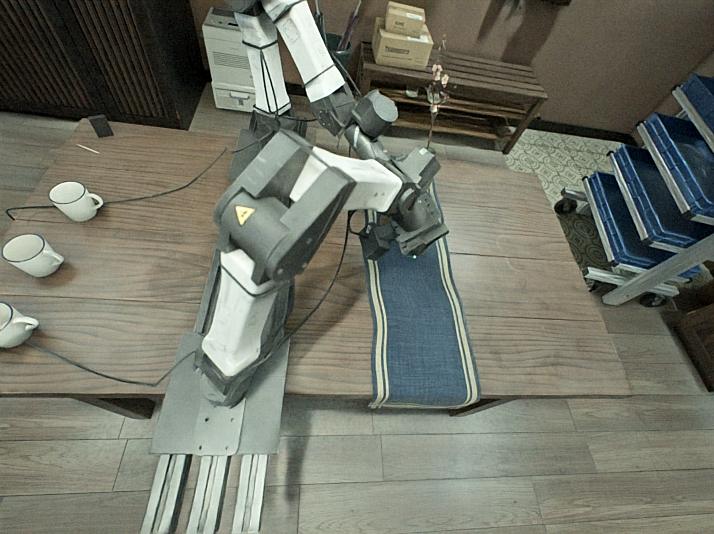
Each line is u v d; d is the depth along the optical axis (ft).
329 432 4.206
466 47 7.051
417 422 4.449
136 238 2.495
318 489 3.874
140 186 2.750
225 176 2.963
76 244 2.389
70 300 2.180
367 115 2.070
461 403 2.336
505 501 4.138
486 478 4.237
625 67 7.504
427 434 4.394
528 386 2.412
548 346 2.616
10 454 3.569
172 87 5.710
